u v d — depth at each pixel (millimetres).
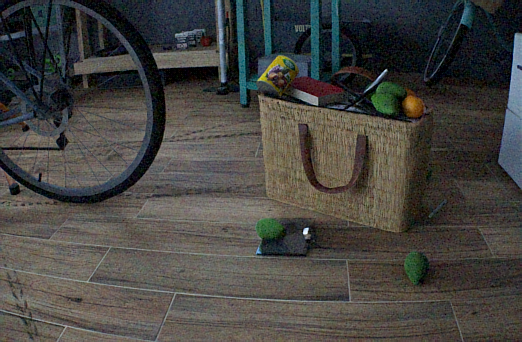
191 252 1042
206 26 3028
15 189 1344
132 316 828
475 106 2190
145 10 3017
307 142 1114
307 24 2420
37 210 1249
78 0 929
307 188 1191
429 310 807
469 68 2897
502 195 1236
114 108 2306
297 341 762
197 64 2697
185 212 1224
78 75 3019
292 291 898
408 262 896
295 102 1117
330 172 1128
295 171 1191
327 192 1103
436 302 827
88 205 1274
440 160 1507
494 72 2874
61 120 1181
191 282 935
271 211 1216
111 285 922
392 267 953
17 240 1084
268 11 2190
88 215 1217
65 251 1042
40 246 1060
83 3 934
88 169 1533
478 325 745
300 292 894
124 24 967
